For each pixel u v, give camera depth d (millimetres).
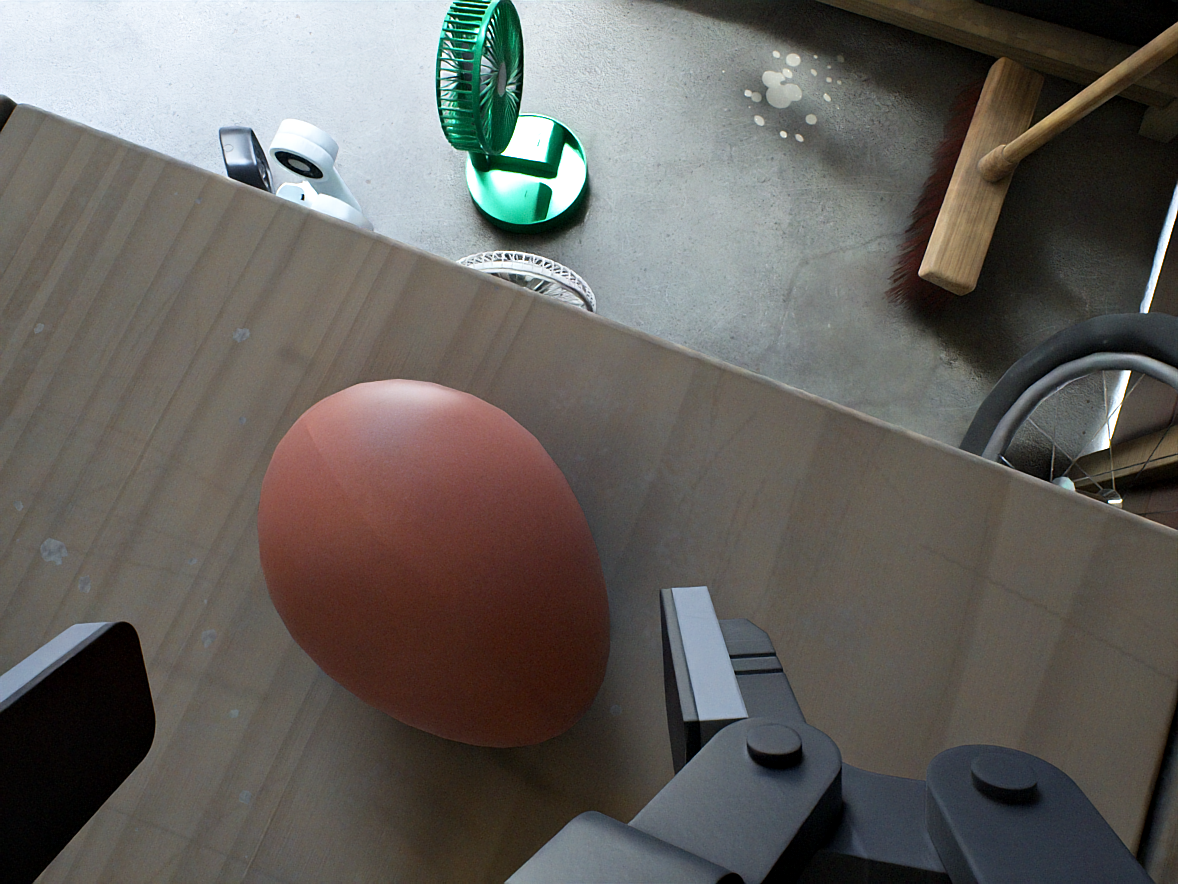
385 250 207
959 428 1043
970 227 981
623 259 1111
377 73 1187
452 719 141
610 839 59
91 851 181
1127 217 1091
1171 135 1092
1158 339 769
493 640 135
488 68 908
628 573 188
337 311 204
